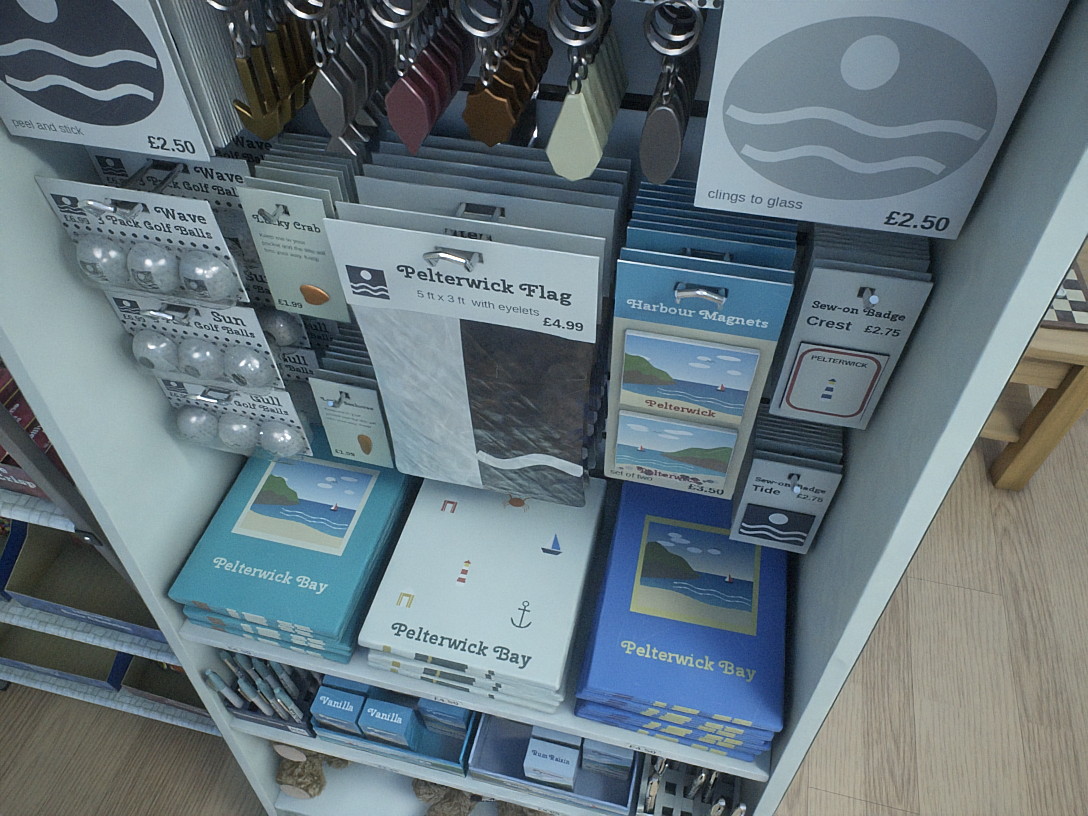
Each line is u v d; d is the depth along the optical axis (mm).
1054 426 1625
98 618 1090
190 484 811
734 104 416
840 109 405
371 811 1141
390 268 543
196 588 780
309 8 526
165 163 654
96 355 652
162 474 763
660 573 763
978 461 1858
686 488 657
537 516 826
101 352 657
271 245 583
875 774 1422
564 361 570
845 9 369
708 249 511
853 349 523
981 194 430
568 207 533
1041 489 1805
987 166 409
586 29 422
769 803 762
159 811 1405
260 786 1099
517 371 587
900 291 481
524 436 645
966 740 1457
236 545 810
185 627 837
